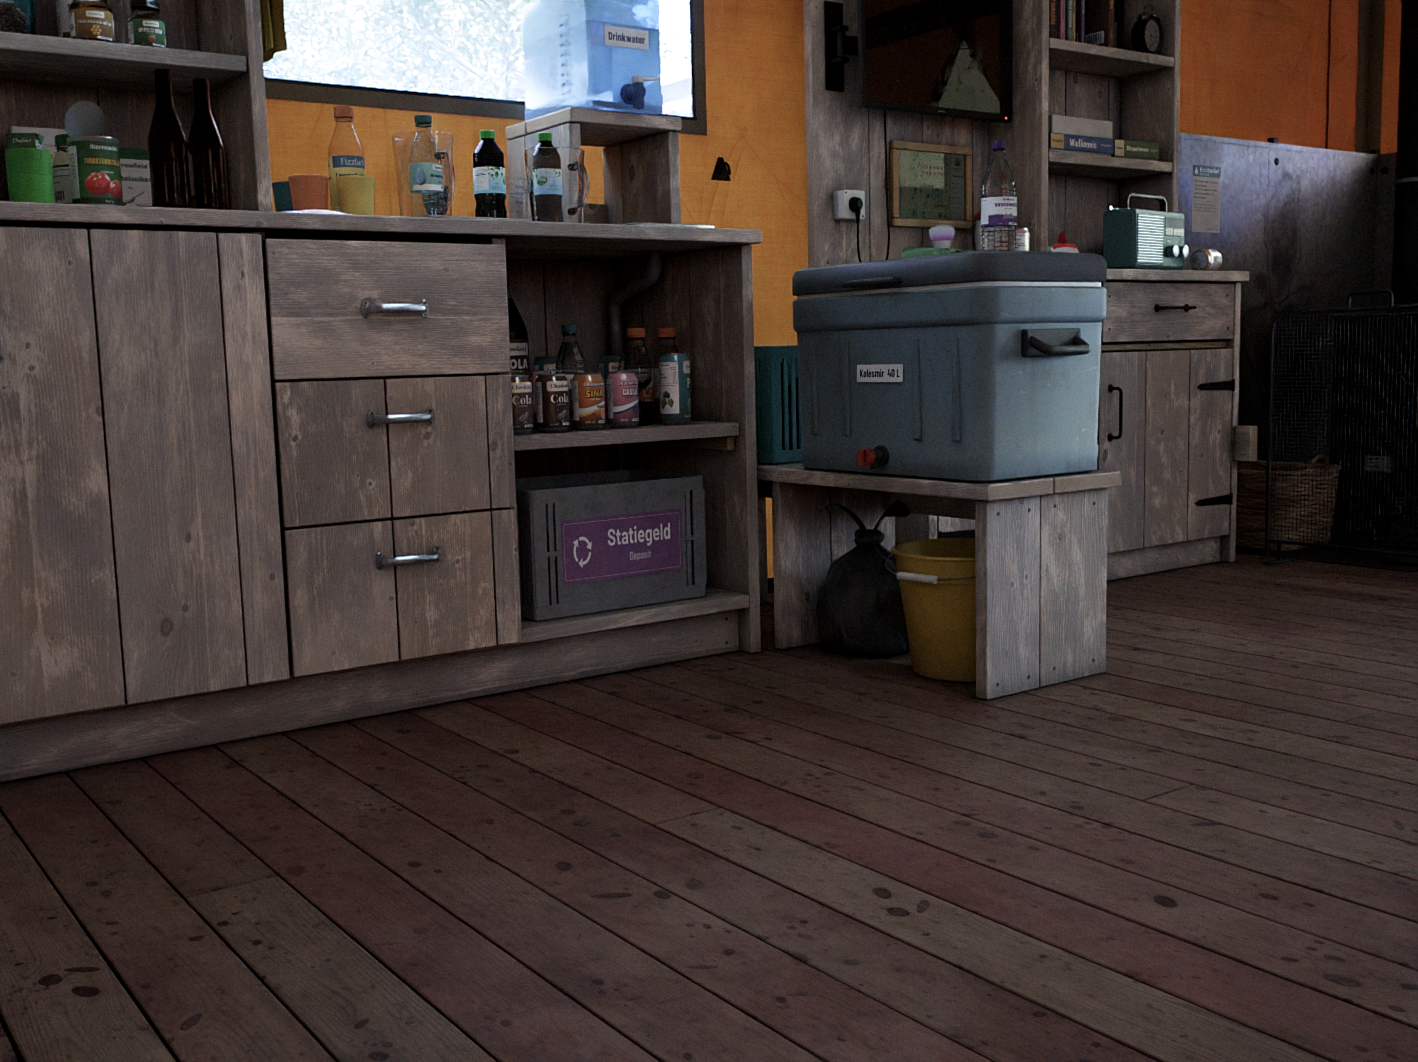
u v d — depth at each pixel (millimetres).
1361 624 3172
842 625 2948
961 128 3888
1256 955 1480
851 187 3674
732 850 1836
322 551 2420
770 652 3043
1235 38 4737
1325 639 3024
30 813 2068
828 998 1408
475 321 2550
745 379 2960
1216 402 3998
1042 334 2543
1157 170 4093
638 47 2967
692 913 1632
